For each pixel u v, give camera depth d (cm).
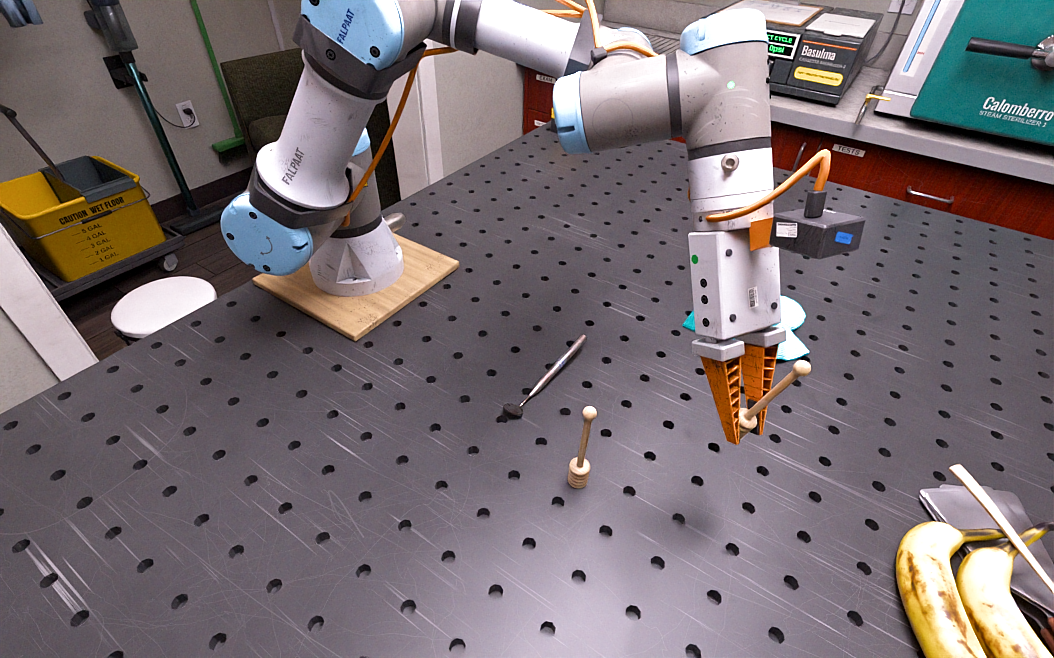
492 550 47.2
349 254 69.6
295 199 51.0
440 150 158.2
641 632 42.6
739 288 42.2
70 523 47.6
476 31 48.9
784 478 54.0
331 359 64.4
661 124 40.7
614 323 71.5
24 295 86.4
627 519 49.9
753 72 38.0
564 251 84.5
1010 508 50.4
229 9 243.1
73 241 191.8
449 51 52.3
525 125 189.4
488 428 57.4
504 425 57.8
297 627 41.9
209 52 237.5
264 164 50.7
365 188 65.6
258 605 43.0
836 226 34.2
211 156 261.6
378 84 43.0
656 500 51.6
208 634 41.3
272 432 55.9
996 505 50.7
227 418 57.1
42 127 204.1
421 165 157.4
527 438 56.6
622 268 81.5
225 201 271.6
